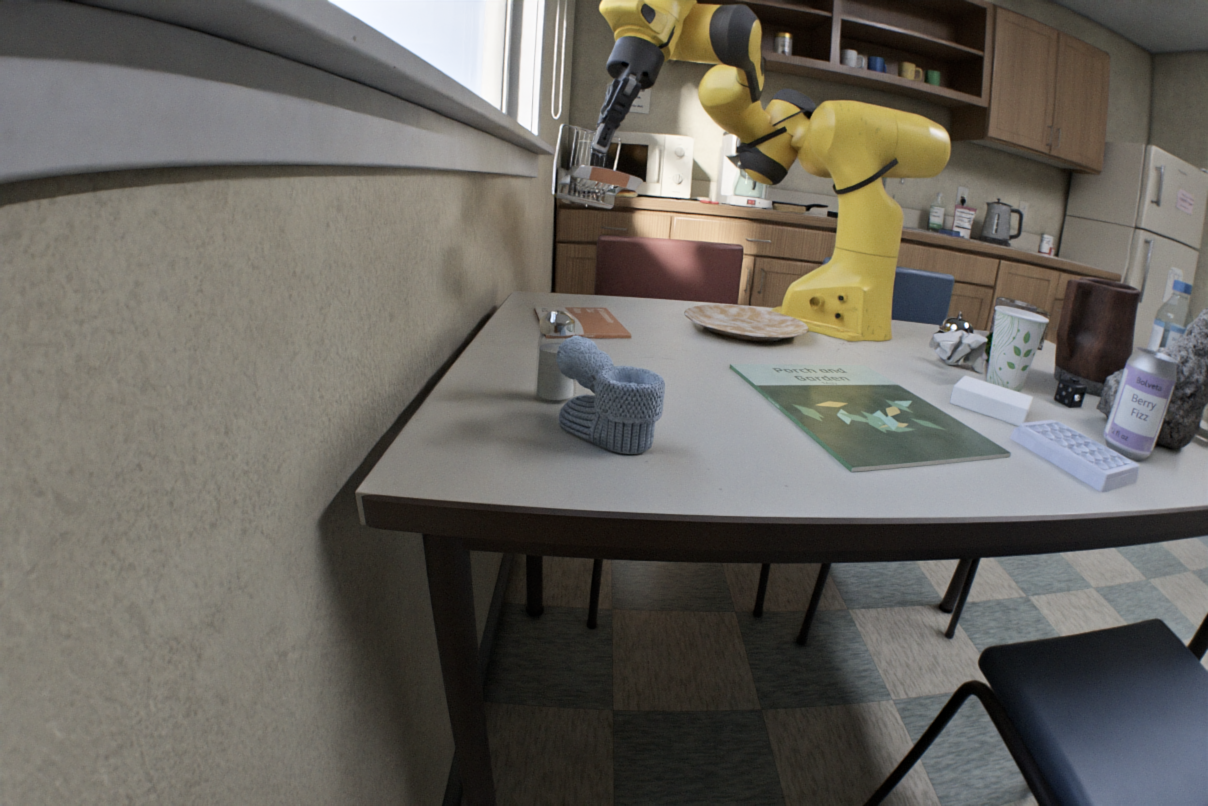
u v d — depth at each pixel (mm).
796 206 2192
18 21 90
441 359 712
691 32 756
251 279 283
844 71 2167
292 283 330
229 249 258
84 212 156
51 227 141
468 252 814
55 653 142
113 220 173
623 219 2174
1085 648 560
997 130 2202
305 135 296
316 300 365
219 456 263
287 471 338
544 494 392
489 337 754
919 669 1122
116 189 171
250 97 234
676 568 1480
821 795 844
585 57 2446
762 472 439
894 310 1342
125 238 182
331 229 376
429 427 480
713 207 2139
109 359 180
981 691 571
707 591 1394
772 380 639
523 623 1253
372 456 491
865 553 436
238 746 259
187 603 231
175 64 175
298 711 336
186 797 203
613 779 885
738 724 1006
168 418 221
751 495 405
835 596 1378
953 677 1089
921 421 547
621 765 914
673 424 518
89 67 130
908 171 815
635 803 840
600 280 1383
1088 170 2253
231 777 246
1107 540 441
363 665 463
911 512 387
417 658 632
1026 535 385
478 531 380
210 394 253
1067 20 2202
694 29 751
